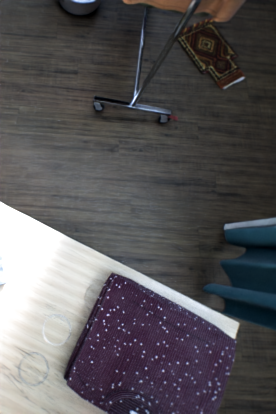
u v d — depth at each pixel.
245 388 1.316
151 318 0.528
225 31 1.806
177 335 0.523
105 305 0.532
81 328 0.566
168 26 1.796
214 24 1.807
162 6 1.026
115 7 1.814
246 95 1.698
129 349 0.511
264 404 1.304
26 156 1.545
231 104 1.679
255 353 1.355
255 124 1.653
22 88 1.644
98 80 1.679
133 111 1.639
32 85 1.652
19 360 0.547
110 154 1.569
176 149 1.593
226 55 1.747
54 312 0.571
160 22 1.801
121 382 0.498
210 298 1.407
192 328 0.528
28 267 0.590
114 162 1.558
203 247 1.466
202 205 1.521
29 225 0.611
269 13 1.857
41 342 0.557
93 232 1.461
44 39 1.732
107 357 0.510
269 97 1.702
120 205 1.501
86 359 0.507
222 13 1.001
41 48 1.716
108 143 1.584
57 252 0.600
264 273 1.064
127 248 1.448
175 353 0.515
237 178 1.567
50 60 1.698
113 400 0.489
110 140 1.589
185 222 1.494
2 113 1.601
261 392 1.315
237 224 1.339
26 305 0.572
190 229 1.486
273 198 1.548
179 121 1.637
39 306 0.572
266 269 1.041
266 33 1.817
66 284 0.585
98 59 1.714
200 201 1.526
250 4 1.869
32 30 1.745
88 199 1.502
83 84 1.668
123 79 1.688
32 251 0.598
